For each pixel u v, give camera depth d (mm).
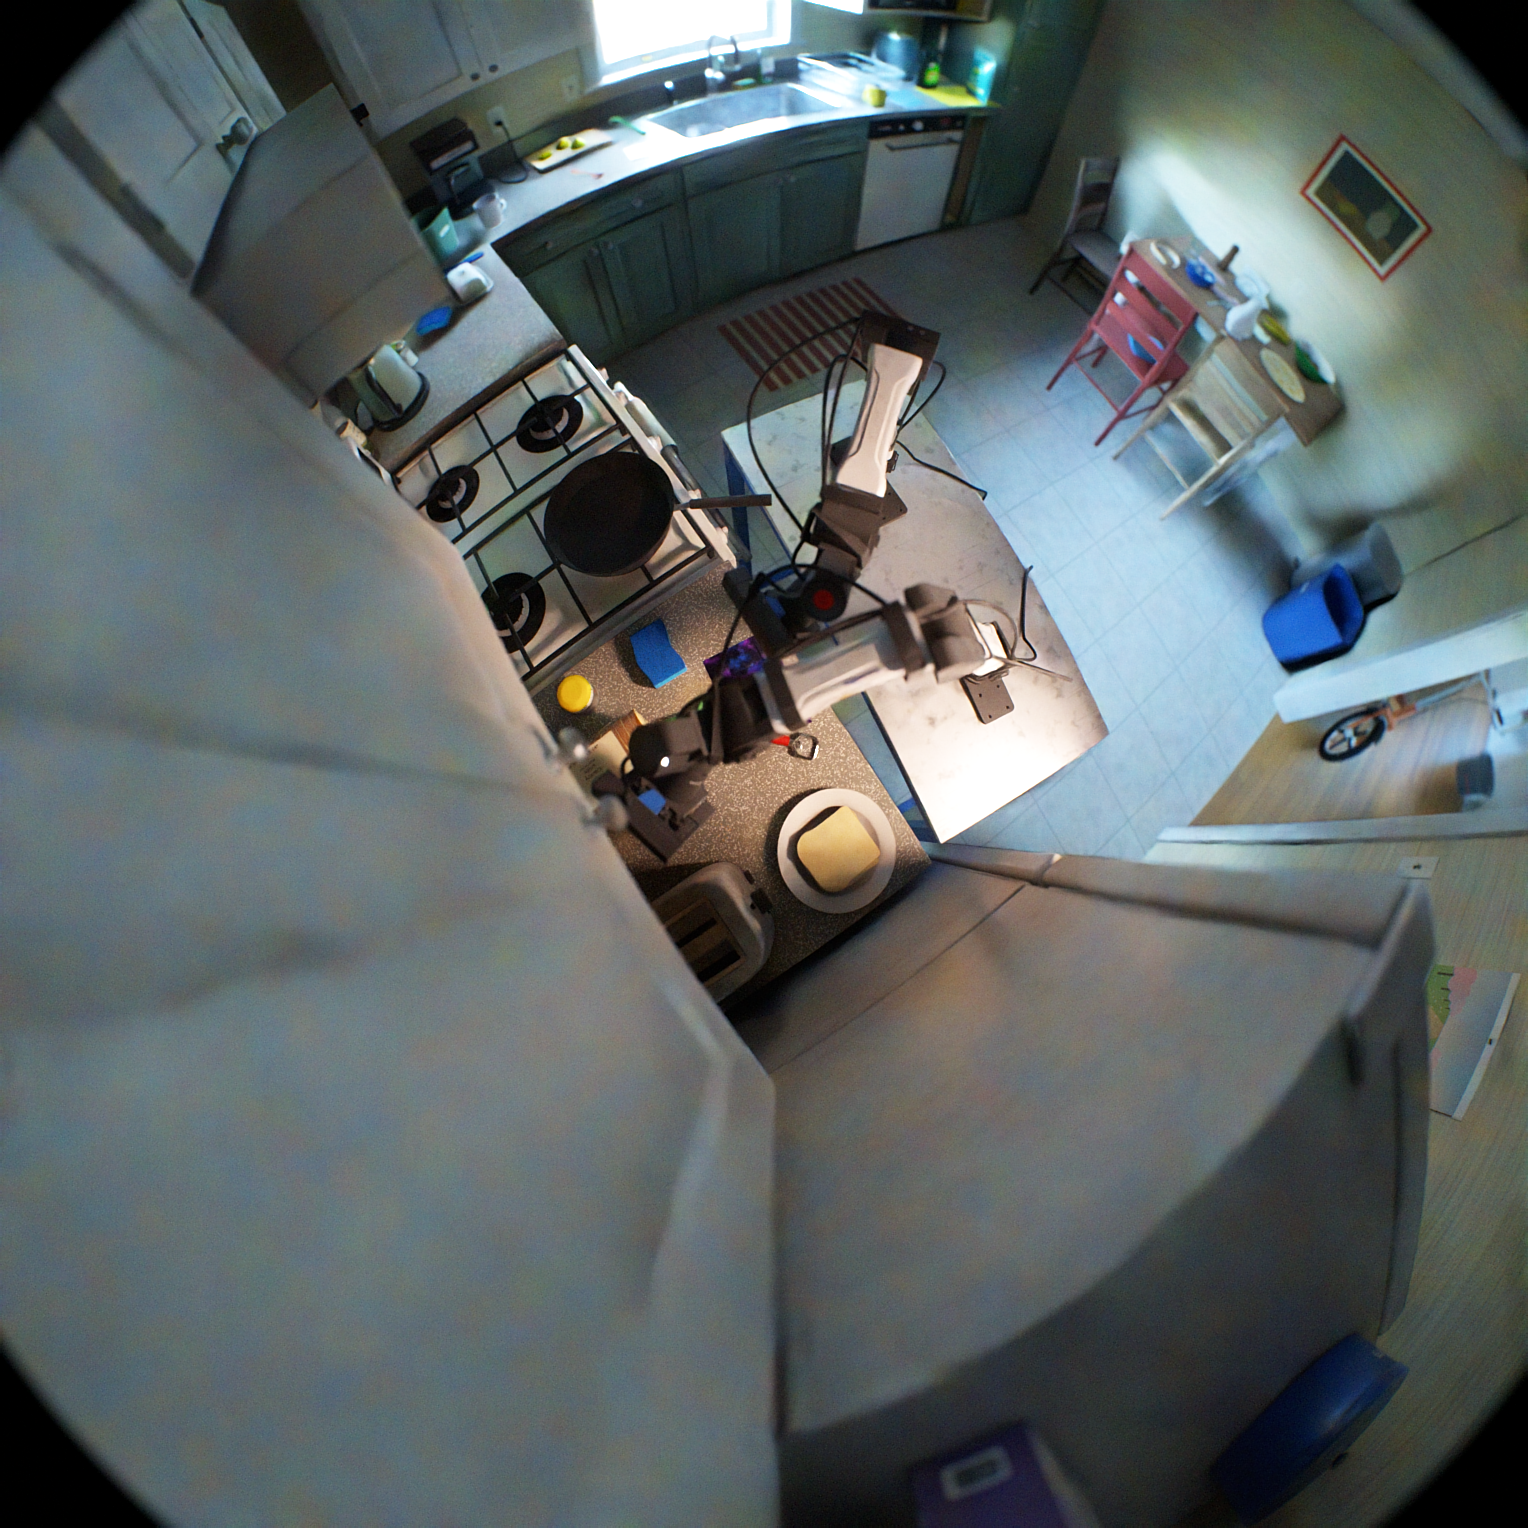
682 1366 111
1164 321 1291
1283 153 666
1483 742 1851
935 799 920
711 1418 96
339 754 168
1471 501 837
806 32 1080
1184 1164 163
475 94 845
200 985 73
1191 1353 127
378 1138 94
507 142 1111
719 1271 173
